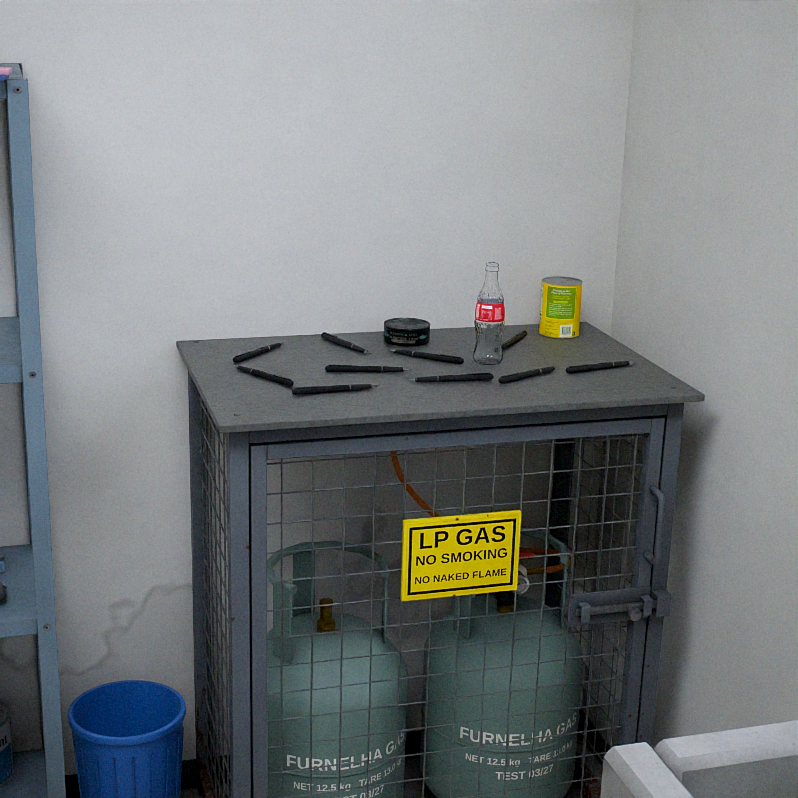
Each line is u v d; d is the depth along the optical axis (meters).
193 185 2.424
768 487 2.201
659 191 2.502
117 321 2.459
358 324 2.587
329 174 2.486
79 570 2.579
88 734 2.404
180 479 2.581
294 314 2.547
